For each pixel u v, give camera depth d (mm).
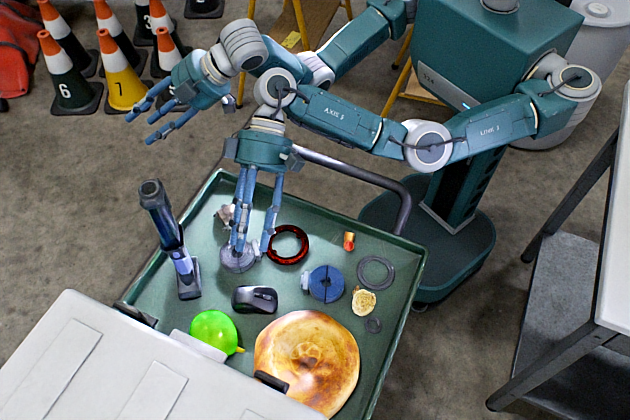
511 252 2058
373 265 1130
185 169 2335
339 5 2503
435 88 1206
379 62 2765
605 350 1578
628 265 1003
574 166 2319
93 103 2581
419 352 1820
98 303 752
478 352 1818
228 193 1253
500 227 2129
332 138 921
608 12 1826
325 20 2422
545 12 1004
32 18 2866
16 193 2264
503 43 964
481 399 1723
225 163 2353
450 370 1781
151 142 983
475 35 1009
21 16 2829
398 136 909
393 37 1190
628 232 1048
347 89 2641
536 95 946
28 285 1995
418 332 1864
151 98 926
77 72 2473
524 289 1961
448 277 1712
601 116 2505
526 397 1499
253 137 829
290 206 1227
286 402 664
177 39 2636
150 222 2164
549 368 1276
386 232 1143
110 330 724
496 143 948
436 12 1060
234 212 901
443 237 1806
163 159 2372
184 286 1075
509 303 1927
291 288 1099
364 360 1005
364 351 1016
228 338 964
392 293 1090
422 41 1141
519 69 966
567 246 1800
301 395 925
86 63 2726
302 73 1037
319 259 1141
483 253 1766
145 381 678
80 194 2257
